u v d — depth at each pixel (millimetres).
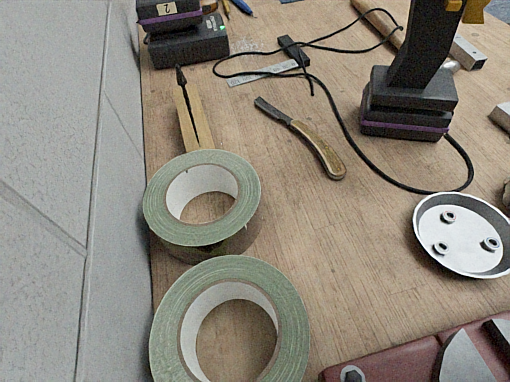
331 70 506
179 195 342
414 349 221
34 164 167
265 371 210
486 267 288
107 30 400
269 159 396
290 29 600
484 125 406
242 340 269
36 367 132
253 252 319
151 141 433
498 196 338
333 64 517
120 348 212
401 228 323
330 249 315
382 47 537
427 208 329
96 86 301
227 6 654
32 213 155
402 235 318
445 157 377
